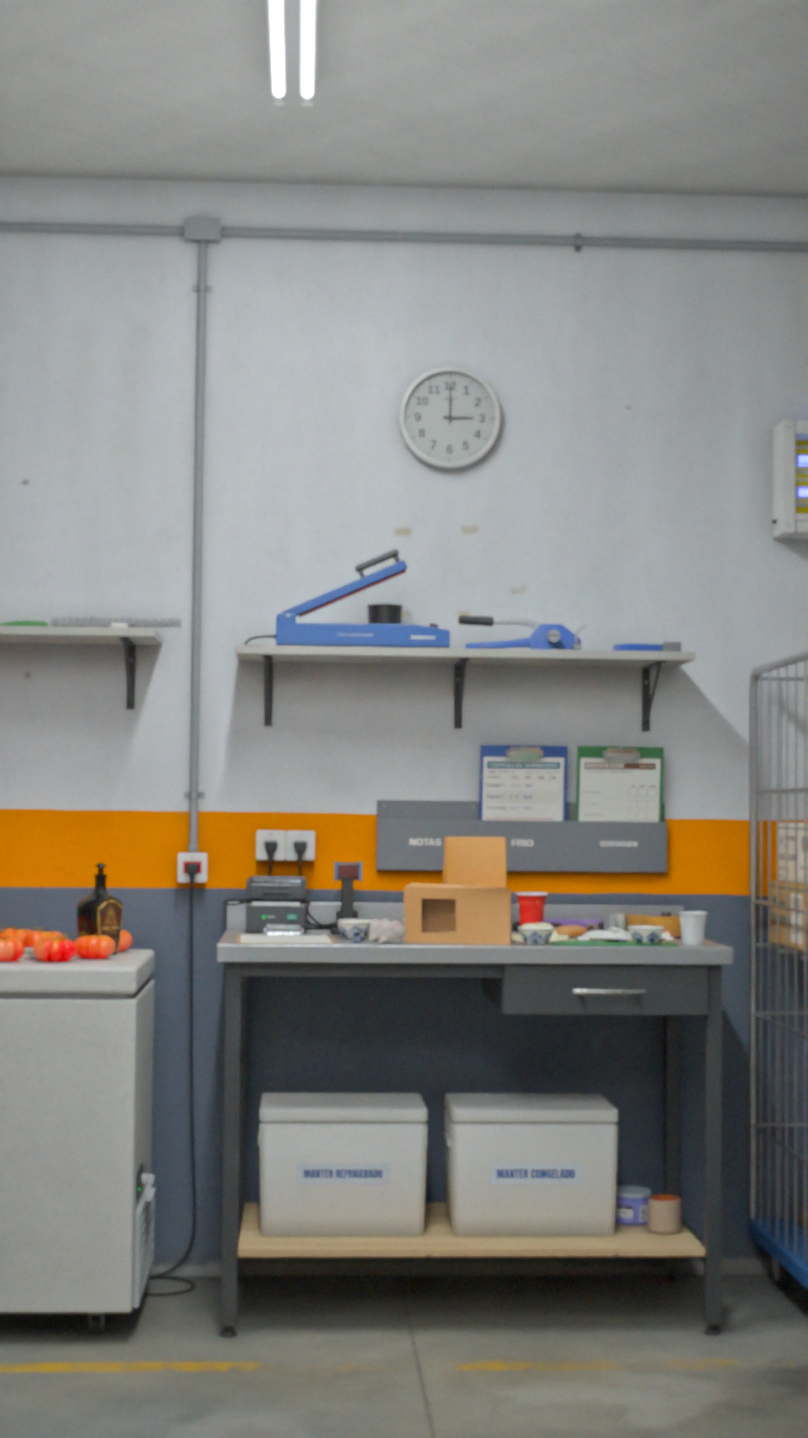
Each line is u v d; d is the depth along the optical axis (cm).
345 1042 503.8
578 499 514.2
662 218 519.2
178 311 511.1
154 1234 498.7
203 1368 416.9
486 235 514.0
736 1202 507.0
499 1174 460.2
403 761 508.3
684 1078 508.0
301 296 513.0
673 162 494.5
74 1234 435.4
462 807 508.2
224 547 508.6
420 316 514.4
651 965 450.5
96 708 504.7
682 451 516.3
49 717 504.0
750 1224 499.2
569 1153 461.2
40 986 437.4
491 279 515.9
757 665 514.5
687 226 519.5
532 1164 460.7
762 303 519.5
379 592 510.2
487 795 505.7
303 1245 447.9
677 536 515.1
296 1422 380.6
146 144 485.2
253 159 495.6
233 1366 418.8
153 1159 499.7
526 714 510.6
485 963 449.7
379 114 462.8
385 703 508.8
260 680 507.3
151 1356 425.9
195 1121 500.7
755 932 504.6
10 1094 436.2
